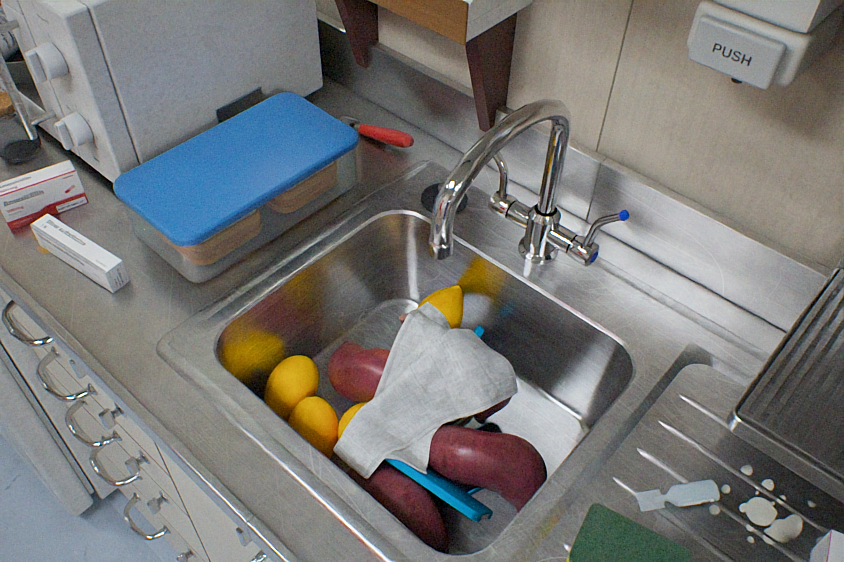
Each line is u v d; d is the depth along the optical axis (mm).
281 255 948
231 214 882
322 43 1185
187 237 855
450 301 983
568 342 932
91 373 828
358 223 992
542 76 952
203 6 942
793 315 865
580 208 1000
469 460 856
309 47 1117
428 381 886
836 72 711
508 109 1006
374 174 1064
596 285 926
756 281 874
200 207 888
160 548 1610
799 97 747
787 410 701
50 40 879
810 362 711
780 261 837
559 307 911
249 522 702
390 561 688
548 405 999
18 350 1264
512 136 723
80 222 985
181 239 854
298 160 951
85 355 827
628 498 744
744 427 670
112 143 944
